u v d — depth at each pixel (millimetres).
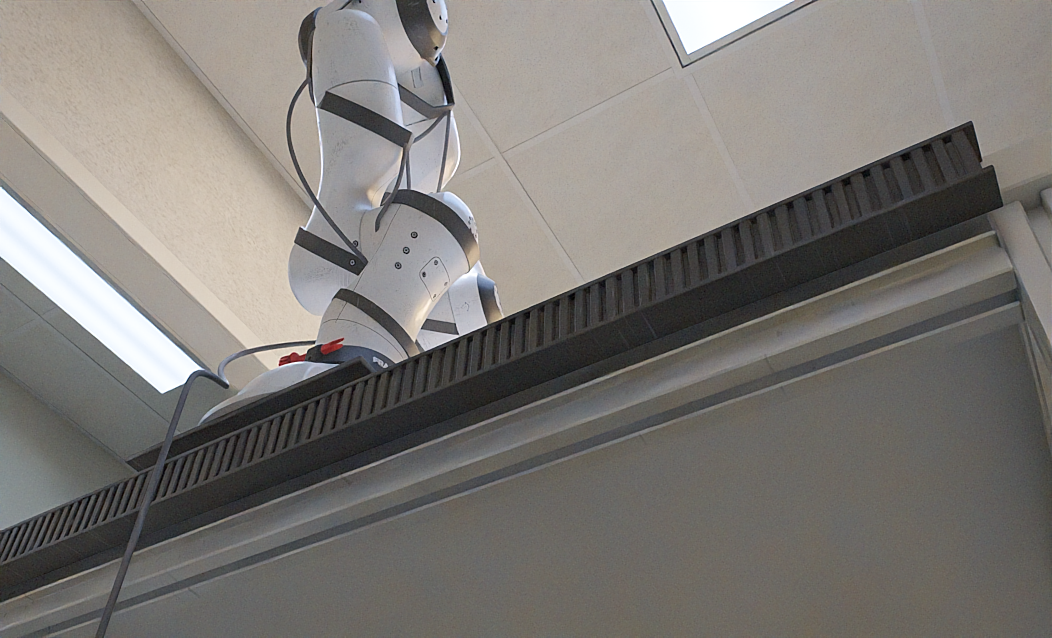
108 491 854
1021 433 708
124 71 2408
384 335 1026
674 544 829
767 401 622
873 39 2518
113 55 2390
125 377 3420
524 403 685
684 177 2847
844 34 2511
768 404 624
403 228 1101
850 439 721
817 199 592
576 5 2485
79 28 2311
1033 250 535
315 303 1164
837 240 571
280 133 2796
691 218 2952
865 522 794
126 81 2403
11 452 3355
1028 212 565
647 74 2615
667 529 813
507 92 2672
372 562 868
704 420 637
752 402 623
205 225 2504
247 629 966
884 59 2556
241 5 2523
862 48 2537
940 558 827
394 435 717
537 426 664
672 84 2633
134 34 2486
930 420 702
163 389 3343
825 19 2484
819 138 2734
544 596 898
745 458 742
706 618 914
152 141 2420
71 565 885
